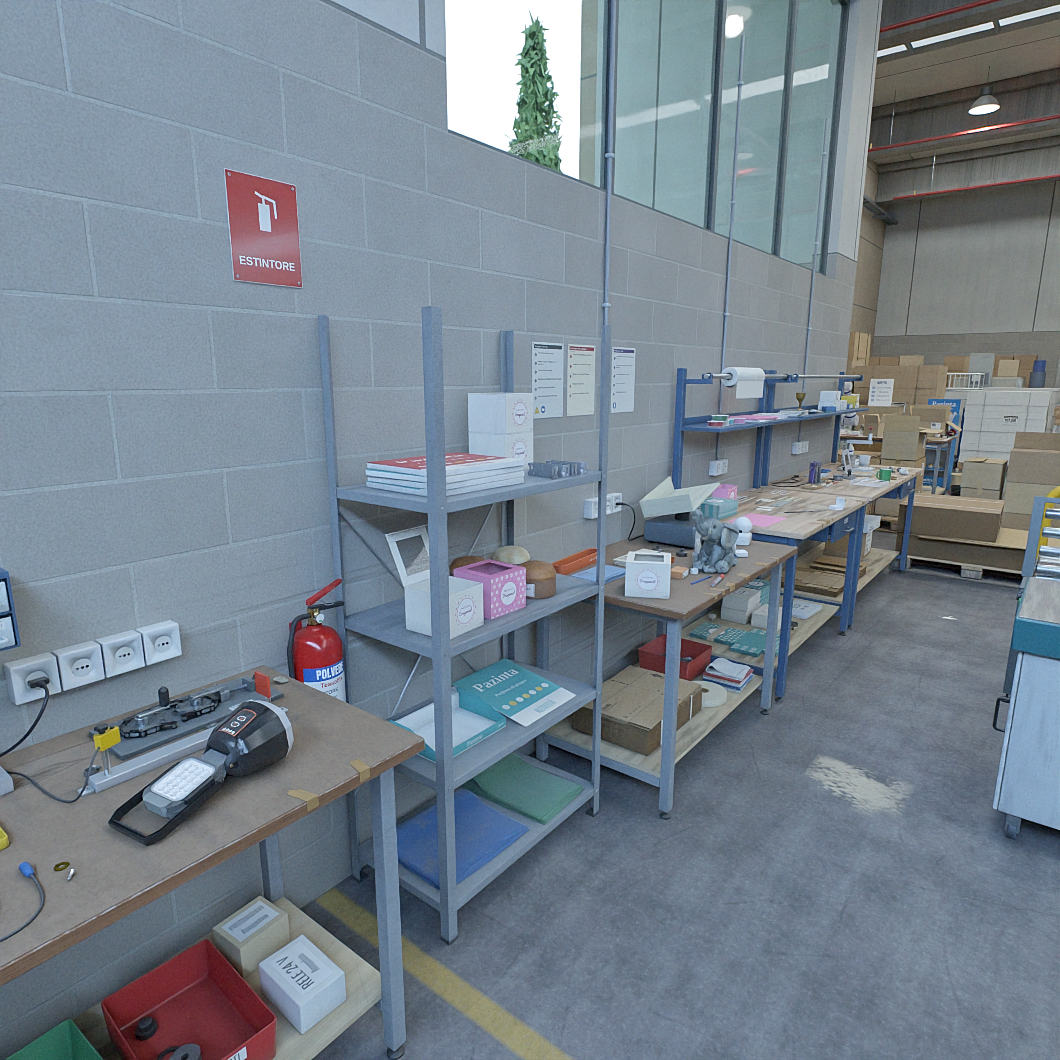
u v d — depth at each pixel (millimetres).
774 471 5103
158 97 1560
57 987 1648
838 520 3970
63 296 1469
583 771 2955
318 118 1872
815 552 5916
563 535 3060
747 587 4395
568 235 2798
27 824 1250
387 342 2157
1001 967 1979
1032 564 3340
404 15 2043
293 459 1953
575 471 2262
